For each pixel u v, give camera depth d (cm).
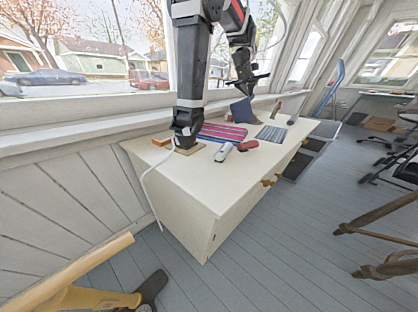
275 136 54.6
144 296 57.1
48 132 30.7
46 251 49.4
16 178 33.6
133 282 61.5
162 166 34.8
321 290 61.8
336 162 157.2
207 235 36.6
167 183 36.9
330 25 139.7
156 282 61.0
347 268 69.4
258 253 73.6
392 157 143.0
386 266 54.2
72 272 21.7
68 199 44.9
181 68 30.4
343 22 135.9
